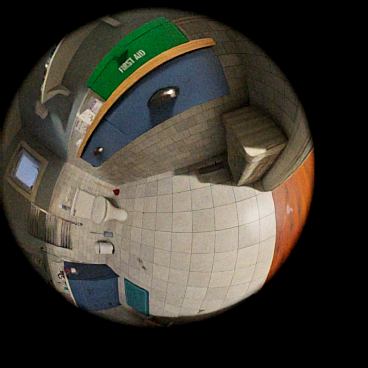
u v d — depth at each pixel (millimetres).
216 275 261
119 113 244
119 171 1204
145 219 988
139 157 918
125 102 214
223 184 663
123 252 886
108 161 1008
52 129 512
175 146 758
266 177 334
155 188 1127
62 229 660
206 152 782
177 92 175
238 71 159
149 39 60
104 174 1332
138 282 509
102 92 182
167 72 140
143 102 216
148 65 121
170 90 170
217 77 120
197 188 809
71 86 262
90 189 1330
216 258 374
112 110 233
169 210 875
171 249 637
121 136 327
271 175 270
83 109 441
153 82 165
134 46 76
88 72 231
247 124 263
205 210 665
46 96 152
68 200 834
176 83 163
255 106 237
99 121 255
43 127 440
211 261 381
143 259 703
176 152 823
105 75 138
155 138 699
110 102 201
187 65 116
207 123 532
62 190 894
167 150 808
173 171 1081
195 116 504
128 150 834
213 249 440
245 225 378
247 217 398
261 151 192
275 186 250
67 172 1038
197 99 192
